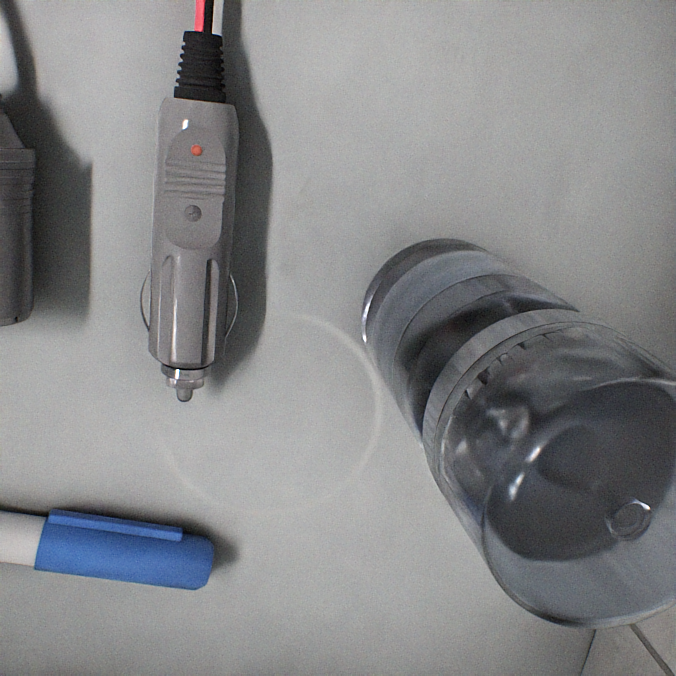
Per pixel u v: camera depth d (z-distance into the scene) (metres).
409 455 0.229
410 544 0.240
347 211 0.200
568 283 0.218
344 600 0.244
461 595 0.250
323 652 0.249
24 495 0.213
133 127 0.185
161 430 0.213
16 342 0.198
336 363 0.215
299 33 0.183
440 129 0.197
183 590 0.233
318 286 0.206
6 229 0.168
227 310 0.204
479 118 0.197
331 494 0.229
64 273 0.194
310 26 0.183
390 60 0.189
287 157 0.193
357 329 0.212
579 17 0.193
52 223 0.189
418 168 0.199
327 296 0.207
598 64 0.198
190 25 0.179
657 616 0.232
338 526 0.234
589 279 0.218
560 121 0.201
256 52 0.183
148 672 0.241
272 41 0.183
